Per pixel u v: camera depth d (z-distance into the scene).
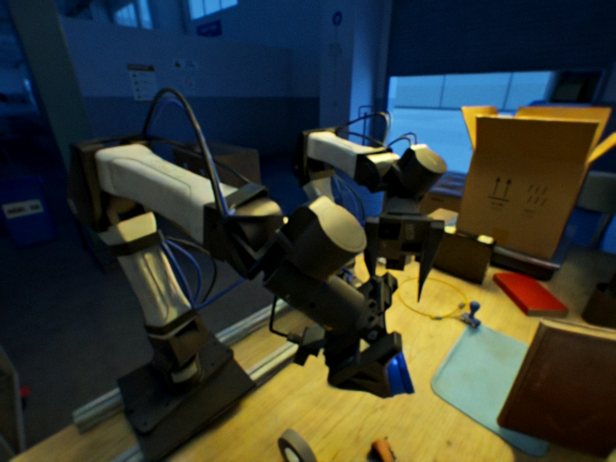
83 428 0.511
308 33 6.525
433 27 4.719
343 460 0.479
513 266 0.984
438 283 0.933
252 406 0.561
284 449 0.458
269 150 7.473
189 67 5.571
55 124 2.227
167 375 0.518
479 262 0.906
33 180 3.049
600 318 0.741
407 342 0.709
